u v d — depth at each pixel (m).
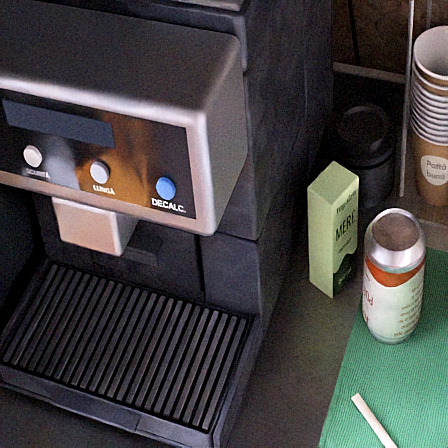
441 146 1.023
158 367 0.960
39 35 0.782
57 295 1.003
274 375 0.963
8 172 0.817
